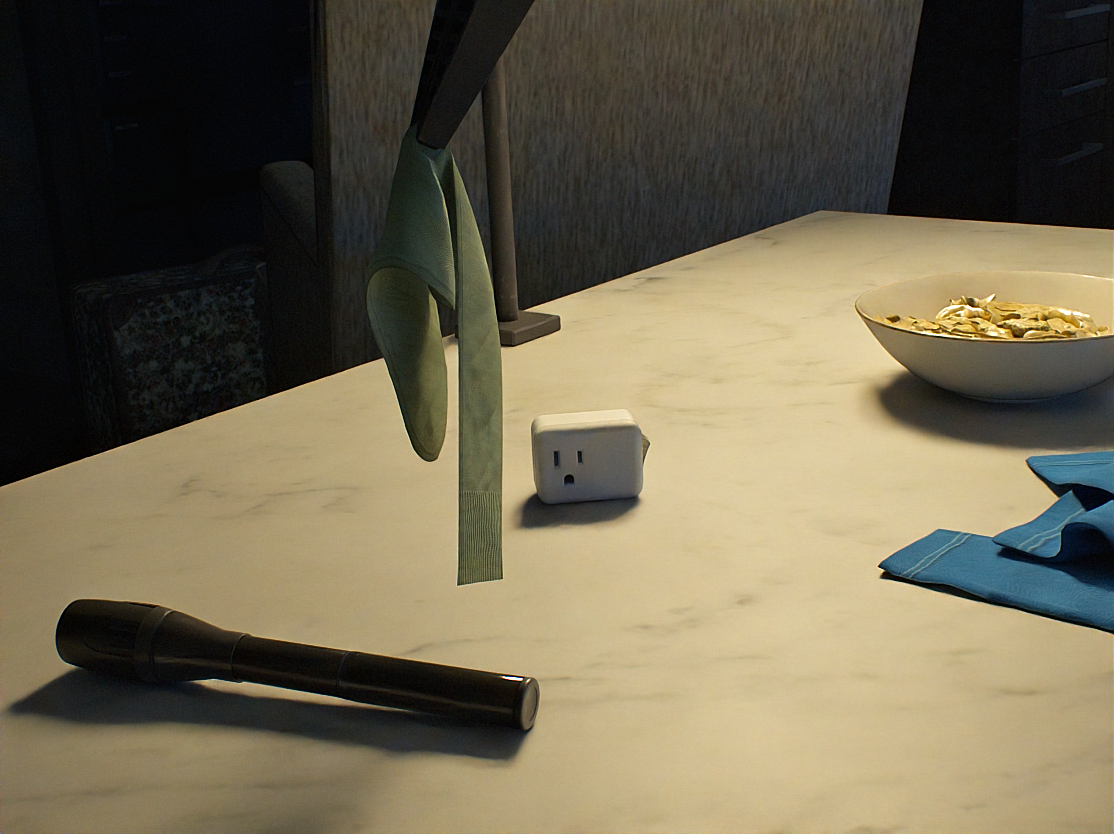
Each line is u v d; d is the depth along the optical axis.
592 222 1.812
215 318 2.796
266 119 6.988
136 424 2.746
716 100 1.779
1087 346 0.919
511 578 0.759
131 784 0.587
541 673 0.659
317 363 1.949
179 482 0.923
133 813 0.567
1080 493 0.805
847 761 0.577
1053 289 1.079
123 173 4.248
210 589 0.765
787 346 1.151
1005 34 3.042
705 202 1.847
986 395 0.971
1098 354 0.927
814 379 1.063
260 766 0.595
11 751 0.617
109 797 0.579
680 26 1.715
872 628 0.684
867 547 0.773
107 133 6.328
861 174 1.901
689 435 0.959
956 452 0.903
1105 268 1.346
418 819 0.554
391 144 1.686
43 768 0.603
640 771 0.577
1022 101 3.073
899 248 1.473
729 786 0.564
